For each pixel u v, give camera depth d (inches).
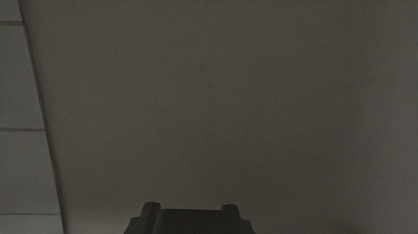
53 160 10.57
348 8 8.69
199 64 9.32
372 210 10.94
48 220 11.21
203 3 8.73
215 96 9.66
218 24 8.91
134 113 9.92
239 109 9.79
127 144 10.31
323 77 9.37
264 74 9.38
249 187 10.76
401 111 9.68
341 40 8.99
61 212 11.19
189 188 10.84
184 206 11.10
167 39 9.09
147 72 9.45
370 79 9.36
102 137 10.24
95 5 8.83
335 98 9.58
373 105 9.63
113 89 9.66
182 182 10.76
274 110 9.77
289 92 9.55
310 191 10.75
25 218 11.20
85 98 9.79
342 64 9.22
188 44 9.13
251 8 8.74
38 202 10.96
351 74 9.32
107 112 9.93
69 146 10.38
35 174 10.58
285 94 9.58
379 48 9.04
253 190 10.80
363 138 10.02
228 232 4.69
